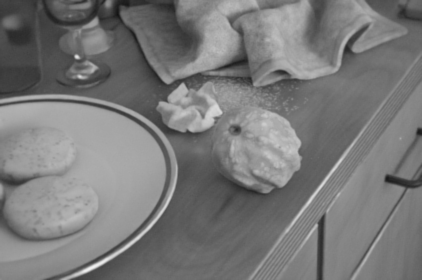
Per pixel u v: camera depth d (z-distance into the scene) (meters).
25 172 0.680
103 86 0.832
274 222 0.648
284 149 0.644
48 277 0.582
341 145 0.729
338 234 0.800
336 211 0.776
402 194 1.003
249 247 0.626
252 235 0.637
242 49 0.831
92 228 0.640
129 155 0.710
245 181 0.649
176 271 0.608
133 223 0.629
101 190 0.680
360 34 0.839
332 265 0.809
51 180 0.662
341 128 0.751
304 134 0.746
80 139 0.740
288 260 0.658
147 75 0.846
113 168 0.704
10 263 0.612
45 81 0.845
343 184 0.735
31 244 0.629
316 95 0.799
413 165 0.997
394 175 0.930
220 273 0.605
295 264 0.712
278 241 0.631
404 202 1.005
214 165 0.714
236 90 0.814
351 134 0.743
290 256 0.660
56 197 0.643
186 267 0.611
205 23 0.823
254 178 0.648
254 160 0.638
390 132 0.870
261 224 0.647
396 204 0.989
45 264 0.603
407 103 0.900
